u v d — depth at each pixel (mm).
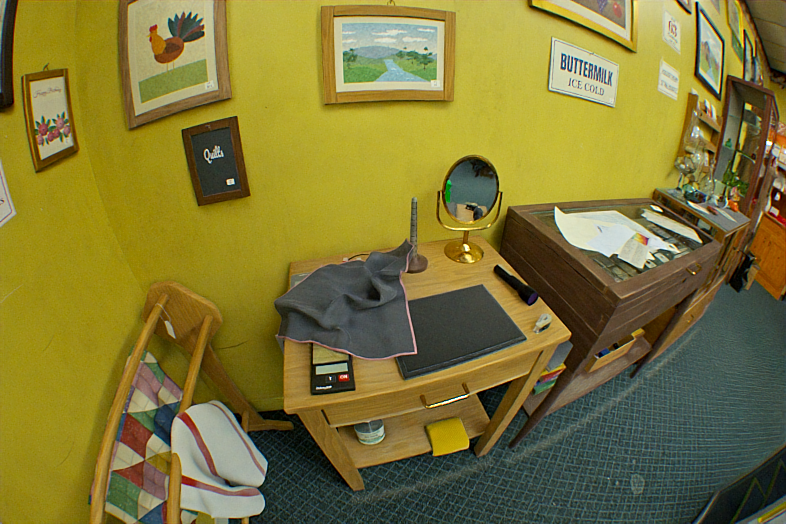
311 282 634
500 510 766
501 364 499
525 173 825
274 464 917
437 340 518
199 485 334
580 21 549
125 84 366
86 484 197
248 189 616
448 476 911
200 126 505
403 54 549
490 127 714
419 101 632
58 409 220
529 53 611
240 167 584
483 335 524
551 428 1042
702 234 753
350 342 515
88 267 426
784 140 992
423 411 966
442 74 596
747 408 702
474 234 901
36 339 215
